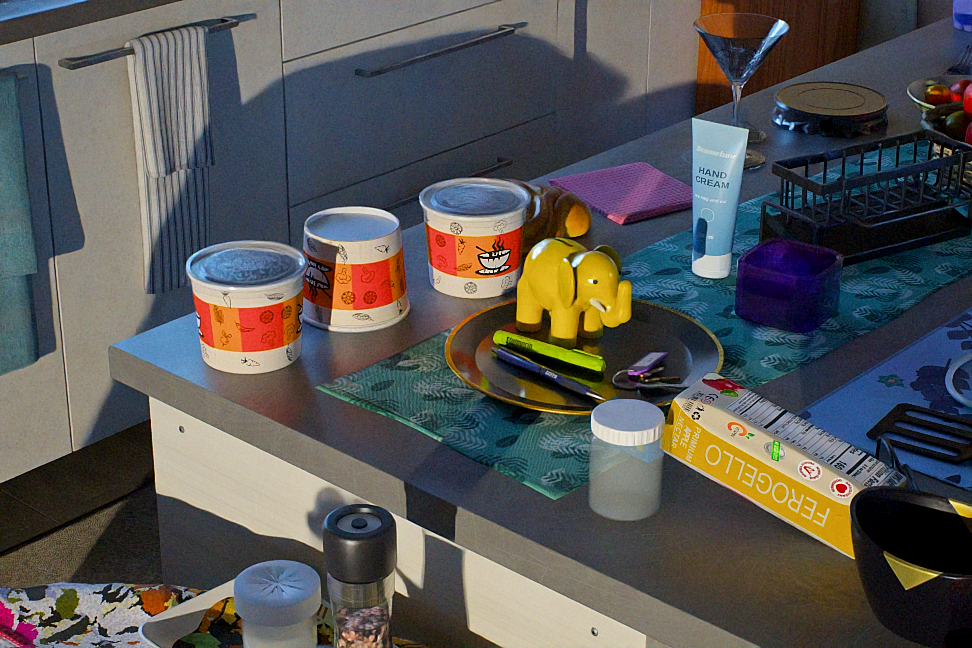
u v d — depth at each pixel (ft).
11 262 9.626
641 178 7.587
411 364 6.068
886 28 13.438
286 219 11.304
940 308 6.502
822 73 8.925
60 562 10.554
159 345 6.187
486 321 6.292
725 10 13.888
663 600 4.846
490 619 5.452
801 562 5.016
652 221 7.208
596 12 13.184
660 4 13.718
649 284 6.661
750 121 8.283
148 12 10.086
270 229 11.228
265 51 10.792
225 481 6.135
